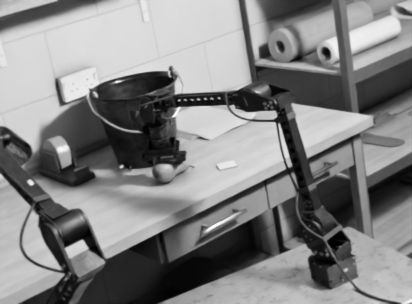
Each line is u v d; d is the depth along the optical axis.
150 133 2.567
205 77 3.377
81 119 3.041
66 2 2.927
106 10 3.035
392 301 2.137
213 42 3.375
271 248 3.778
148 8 3.149
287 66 3.343
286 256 2.477
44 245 2.364
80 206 2.593
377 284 2.240
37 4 2.584
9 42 2.816
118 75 3.112
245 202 2.647
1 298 2.107
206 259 3.368
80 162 2.988
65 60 2.961
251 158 2.726
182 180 2.649
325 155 2.851
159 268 3.383
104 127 2.819
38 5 2.587
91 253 1.726
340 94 3.908
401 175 4.300
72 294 1.779
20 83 2.865
